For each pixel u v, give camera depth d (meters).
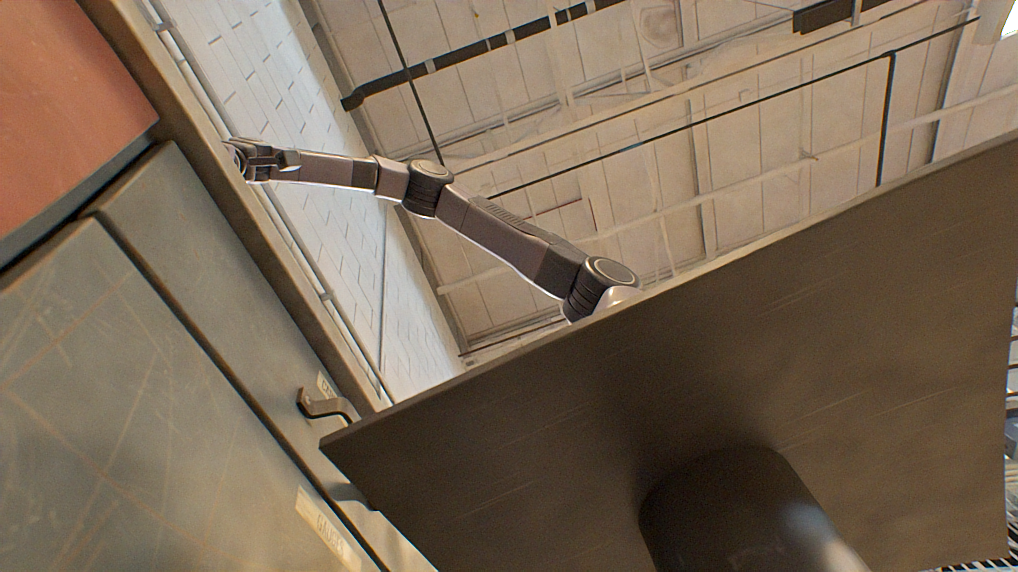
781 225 7.122
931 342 0.473
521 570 0.556
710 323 0.423
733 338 0.435
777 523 0.441
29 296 0.276
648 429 0.476
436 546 0.514
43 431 0.260
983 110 6.711
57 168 0.321
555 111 5.710
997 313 0.464
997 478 0.589
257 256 0.526
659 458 0.499
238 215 0.502
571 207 6.505
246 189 0.510
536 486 0.492
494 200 6.301
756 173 6.664
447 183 0.938
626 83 5.717
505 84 5.652
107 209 0.347
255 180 0.816
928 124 6.690
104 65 0.398
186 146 0.465
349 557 0.504
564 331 0.412
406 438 0.436
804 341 0.449
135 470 0.300
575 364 0.424
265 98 2.818
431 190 0.931
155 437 0.321
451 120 5.754
